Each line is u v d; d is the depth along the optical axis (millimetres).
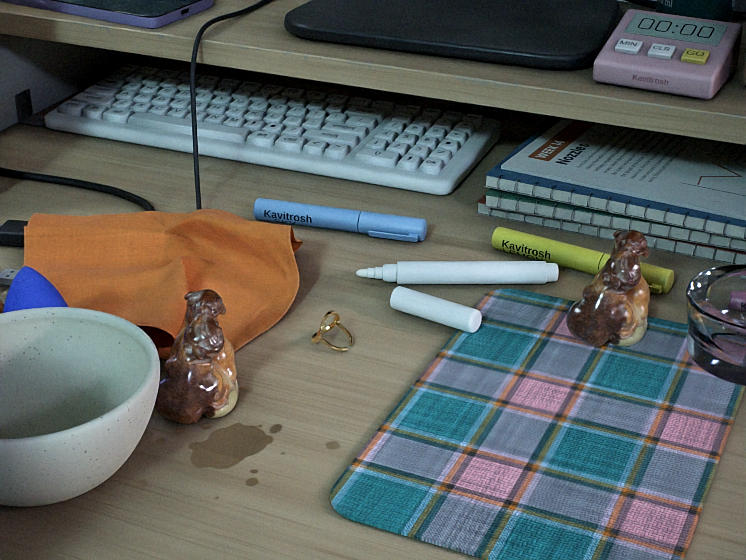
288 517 575
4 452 535
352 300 758
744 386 671
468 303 756
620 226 822
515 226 852
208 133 962
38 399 636
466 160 923
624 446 622
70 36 917
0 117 998
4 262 801
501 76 805
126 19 900
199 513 577
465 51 825
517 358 696
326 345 702
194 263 782
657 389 668
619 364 691
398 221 826
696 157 880
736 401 658
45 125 1007
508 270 768
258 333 720
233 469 607
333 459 615
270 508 581
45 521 572
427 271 769
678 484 595
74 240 789
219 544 558
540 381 675
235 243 792
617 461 611
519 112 1056
